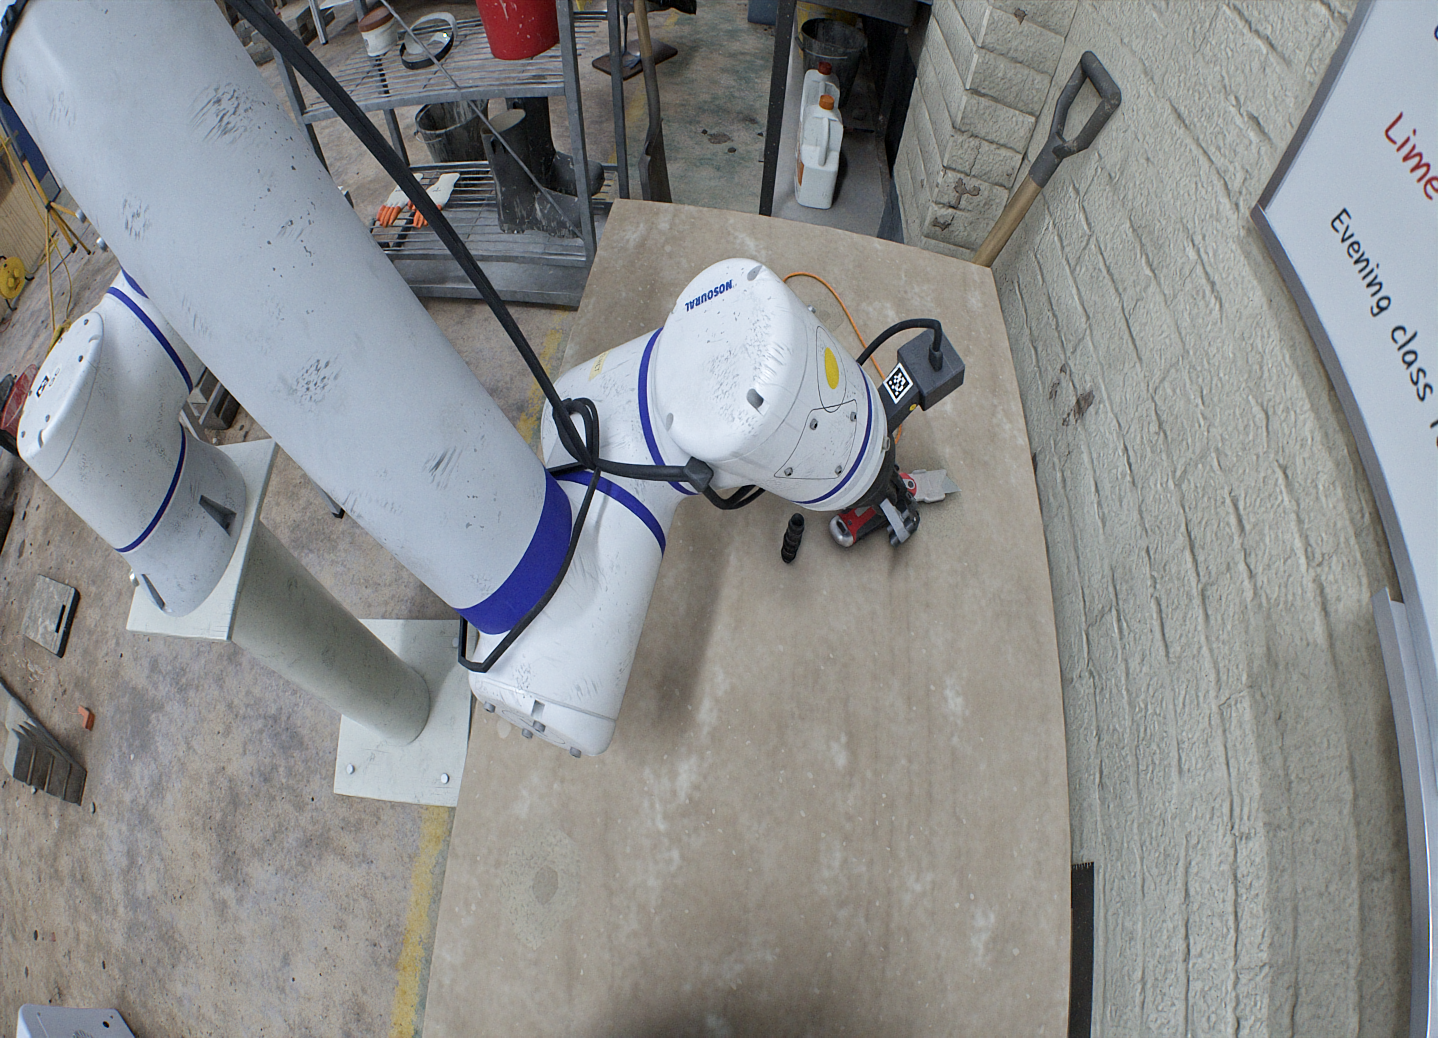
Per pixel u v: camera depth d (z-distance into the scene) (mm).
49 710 993
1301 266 313
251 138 138
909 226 1227
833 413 330
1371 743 222
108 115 91
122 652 1130
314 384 181
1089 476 718
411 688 1094
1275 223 341
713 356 305
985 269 760
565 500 313
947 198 1045
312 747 1120
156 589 466
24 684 998
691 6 2423
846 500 405
